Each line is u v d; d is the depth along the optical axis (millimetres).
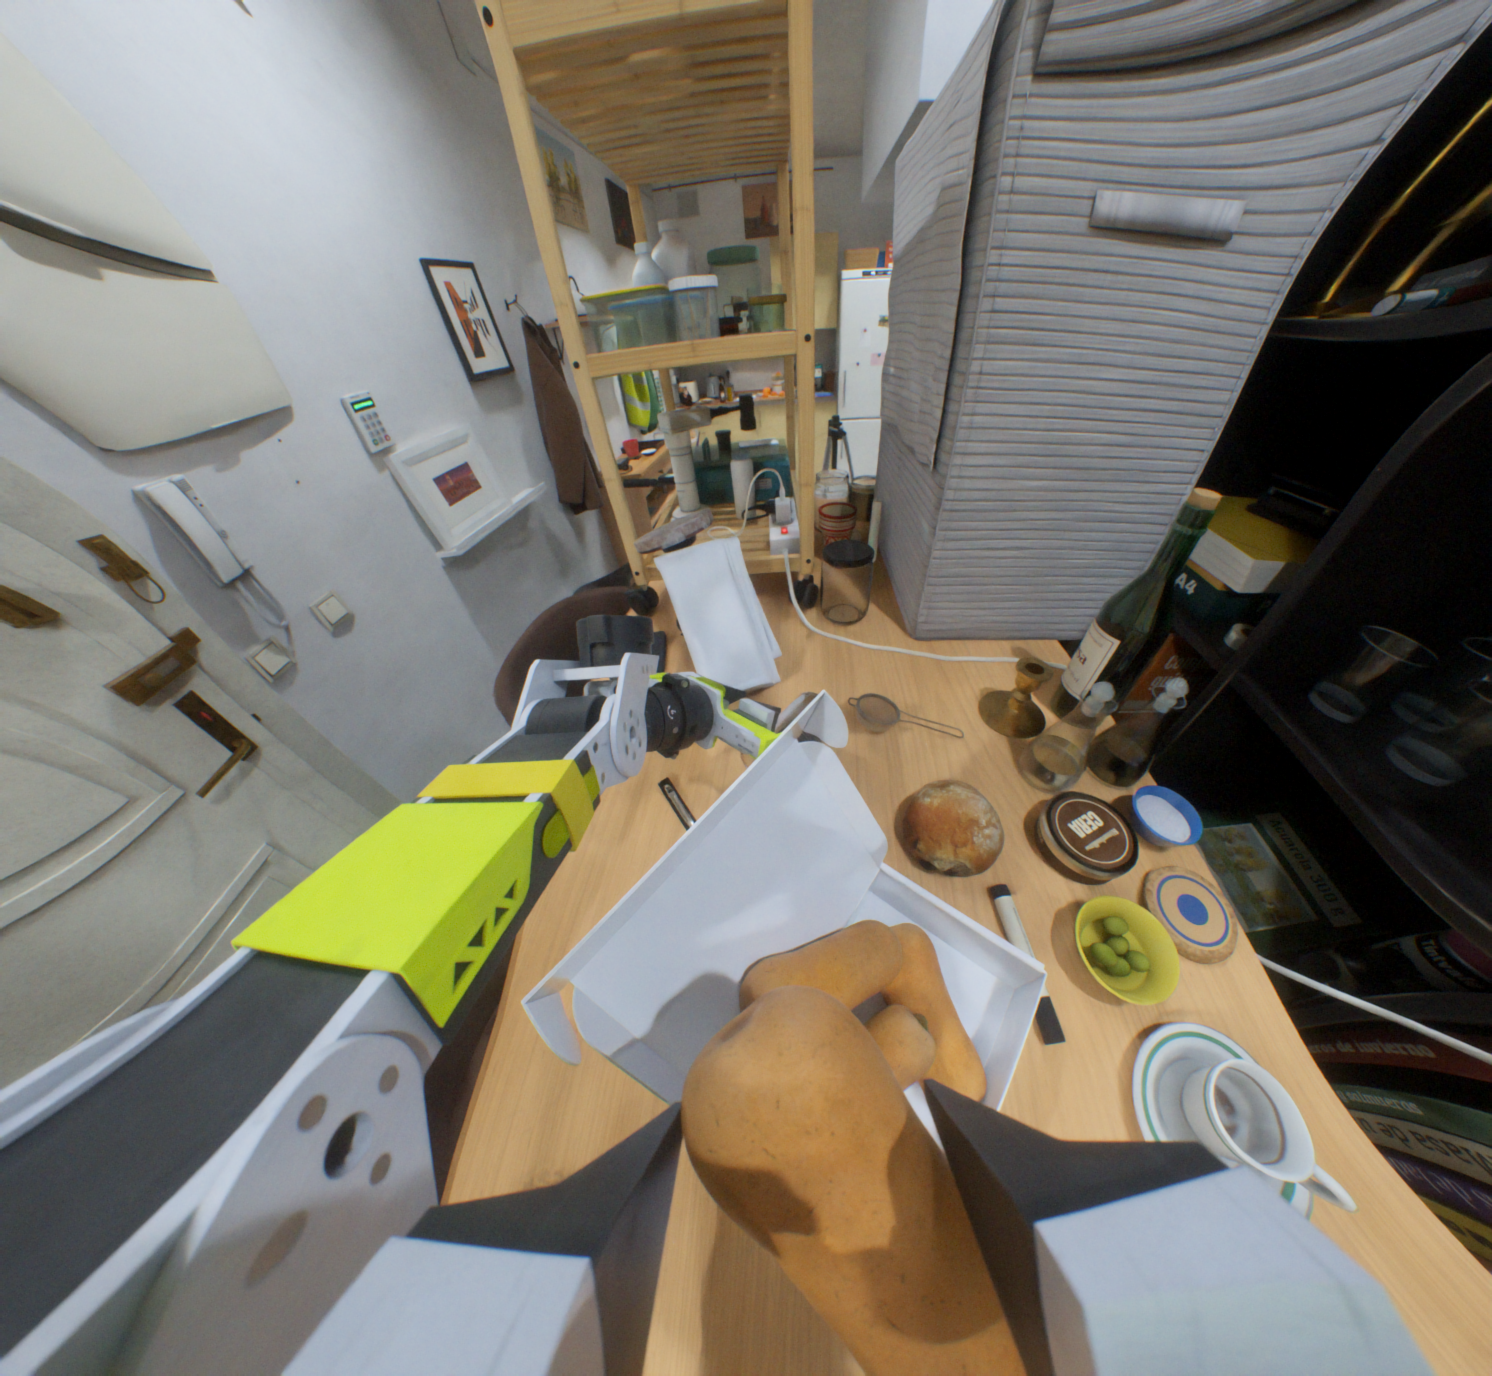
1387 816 290
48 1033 454
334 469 927
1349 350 435
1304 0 215
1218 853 552
